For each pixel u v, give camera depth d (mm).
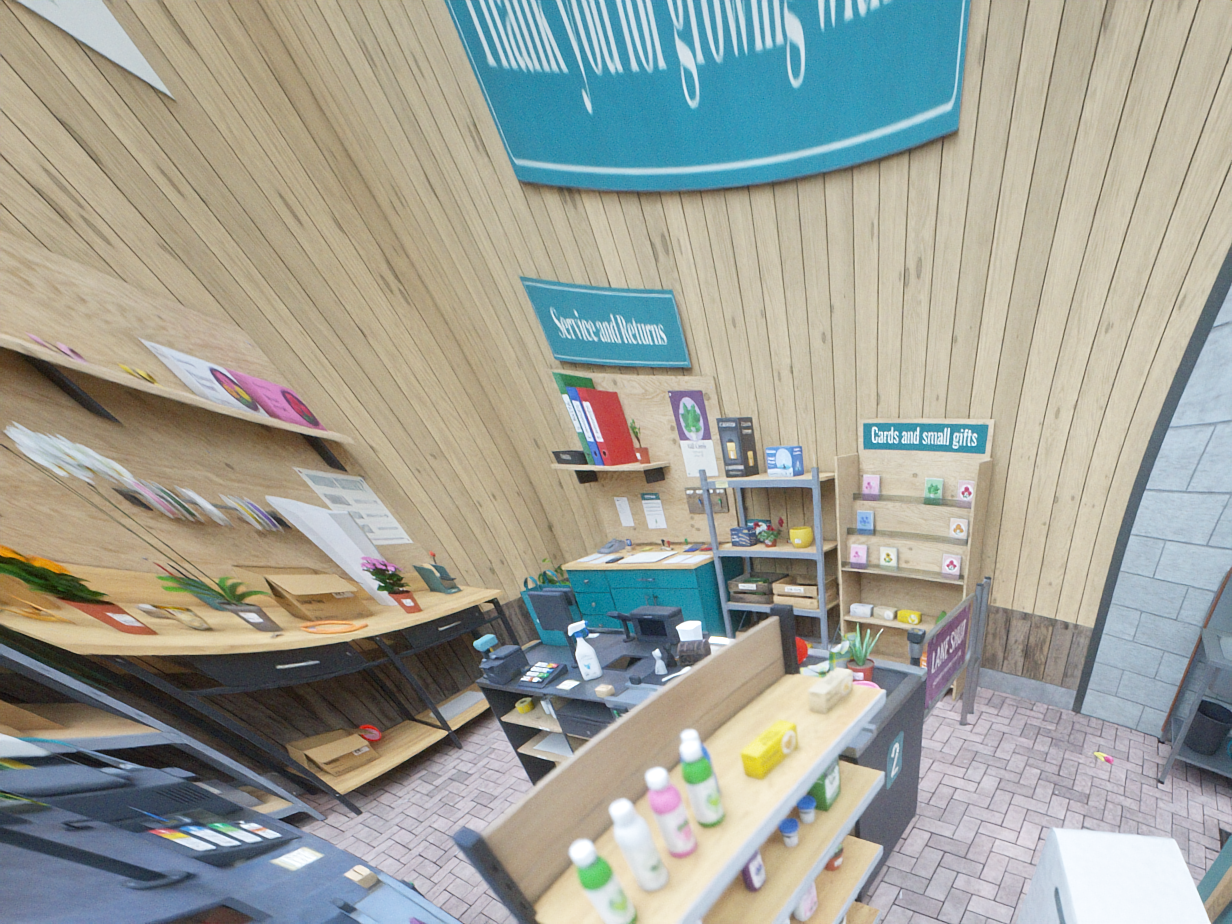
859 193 2024
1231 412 1954
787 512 3057
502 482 3446
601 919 829
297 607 2583
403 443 3026
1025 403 2156
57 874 1275
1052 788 2814
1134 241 1833
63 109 2459
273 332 2712
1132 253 1844
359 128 2799
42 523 2413
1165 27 1695
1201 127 1726
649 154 2254
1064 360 2024
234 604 2412
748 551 3002
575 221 2509
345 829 2770
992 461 2367
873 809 1906
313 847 1367
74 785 1328
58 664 2480
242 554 2678
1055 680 3278
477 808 2845
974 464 2410
